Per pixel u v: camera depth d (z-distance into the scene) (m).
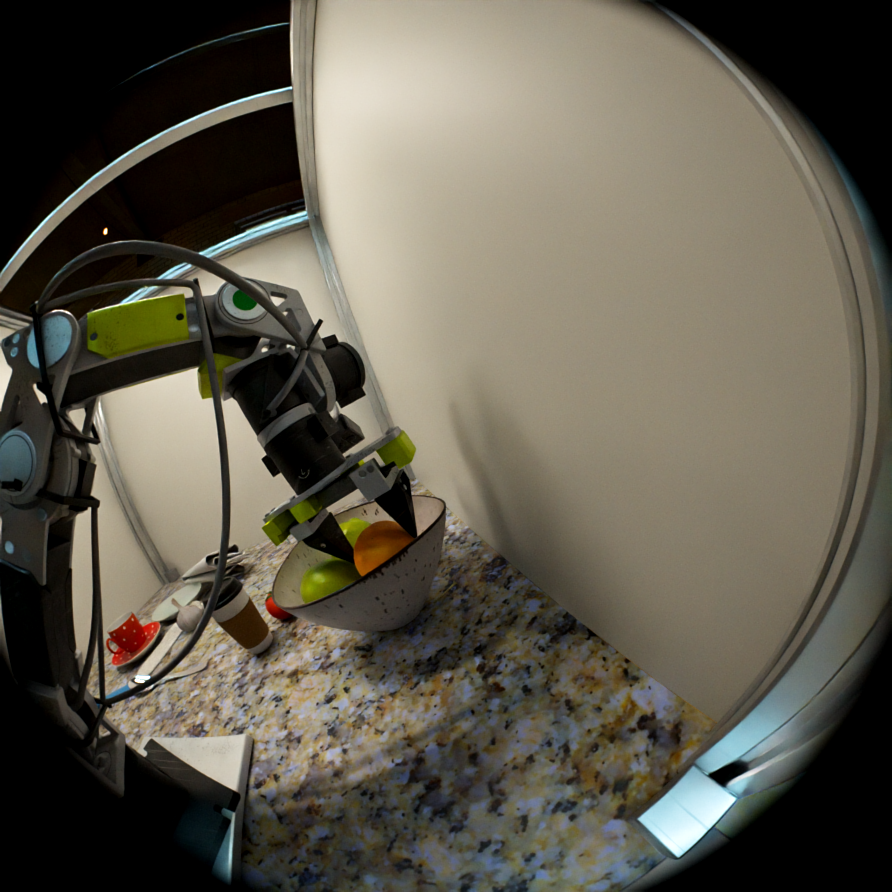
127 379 0.118
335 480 0.224
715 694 0.063
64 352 0.055
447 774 0.100
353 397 0.259
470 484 0.338
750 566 0.055
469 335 0.191
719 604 0.068
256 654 0.253
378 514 0.361
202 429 0.639
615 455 0.111
